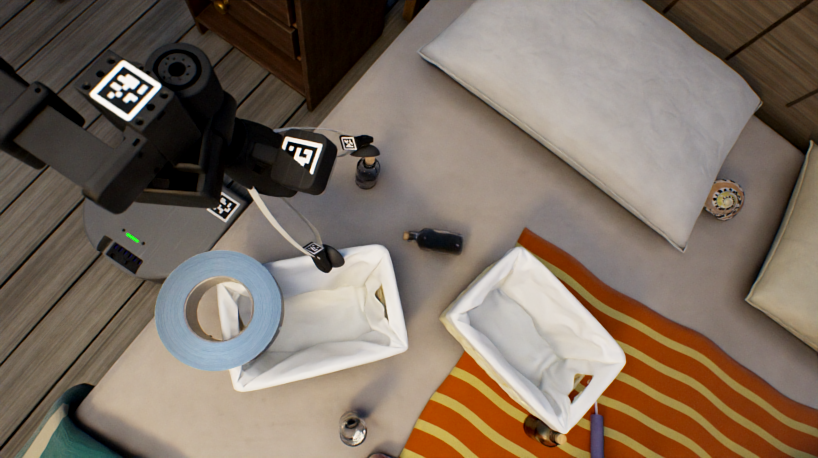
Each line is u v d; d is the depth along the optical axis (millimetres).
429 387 738
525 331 763
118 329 1191
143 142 270
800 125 942
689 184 765
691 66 793
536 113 768
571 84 750
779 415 819
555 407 643
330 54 1234
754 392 820
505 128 856
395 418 721
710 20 881
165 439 665
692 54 806
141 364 680
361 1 1182
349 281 715
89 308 1191
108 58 267
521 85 757
